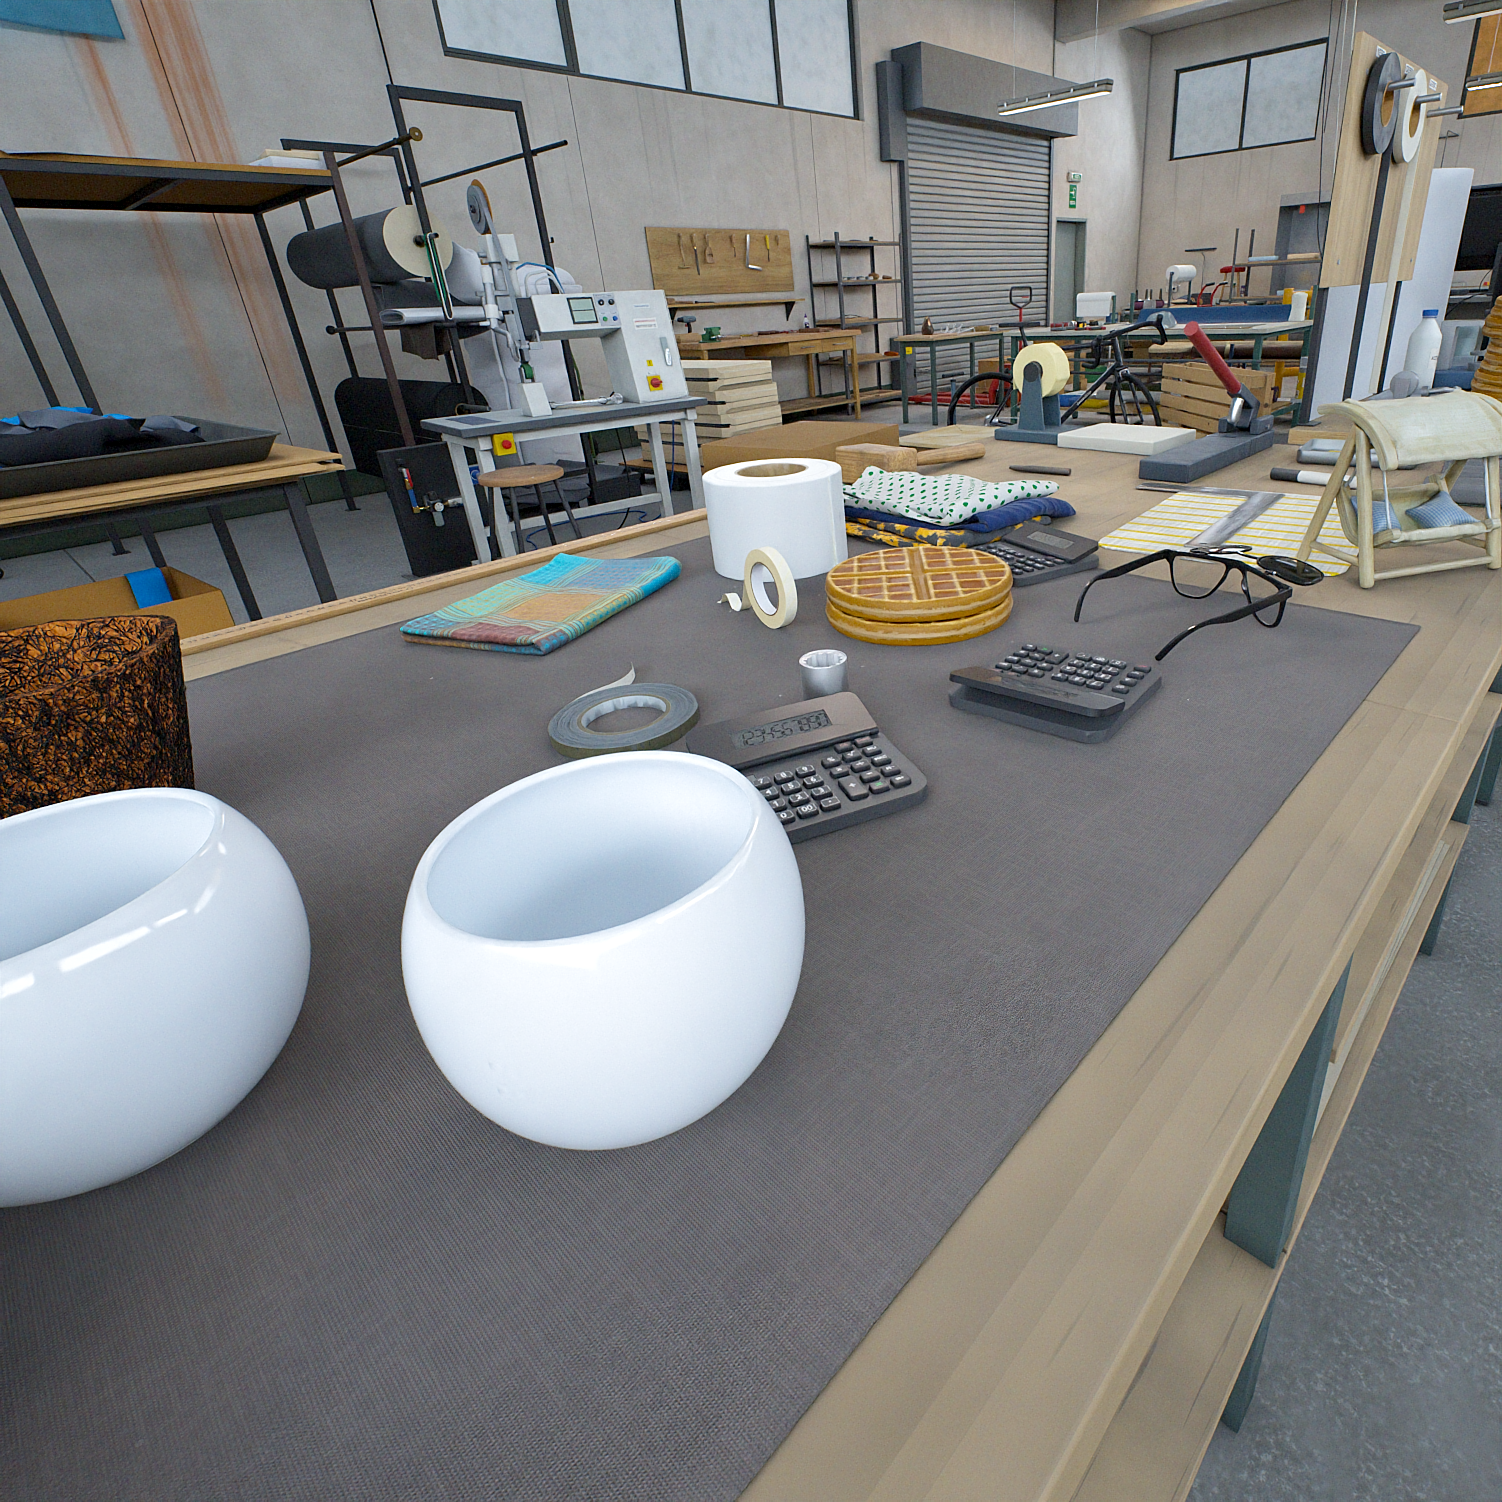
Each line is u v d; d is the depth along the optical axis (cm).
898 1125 30.6
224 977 29.2
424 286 492.8
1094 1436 23.5
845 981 37.1
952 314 1070.5
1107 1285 25.5
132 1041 26.9
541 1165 29.8
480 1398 23.5
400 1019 36.3
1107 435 154.1
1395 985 112.5
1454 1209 114.6
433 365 642.2
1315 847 44.5
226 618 199.5
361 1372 24.2
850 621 73.5
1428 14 1056.8
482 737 60.3
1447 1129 125.3
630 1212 28.1
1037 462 146.5
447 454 415.5
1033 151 1114.5
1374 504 81.8
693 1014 26.2
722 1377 23.6
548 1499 21.4
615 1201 28.5
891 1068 32.8
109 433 175.4
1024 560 89.1
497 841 33.8
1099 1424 23.6
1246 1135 30.6
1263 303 1291.8
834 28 854.1
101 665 52.5
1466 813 144.1
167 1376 24.3
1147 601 79.6
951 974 37.2
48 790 43.8
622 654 73.6
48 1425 23.4
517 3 635.2
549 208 678.4
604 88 688.5
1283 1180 76.4
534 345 367.6
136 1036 26.9
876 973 37.5
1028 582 85.1
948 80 918.5
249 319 554.5
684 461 593.9
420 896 27.0
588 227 705.4
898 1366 23.8
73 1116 26.2
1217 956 37.6
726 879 27.3
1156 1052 33.1
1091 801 49.2
